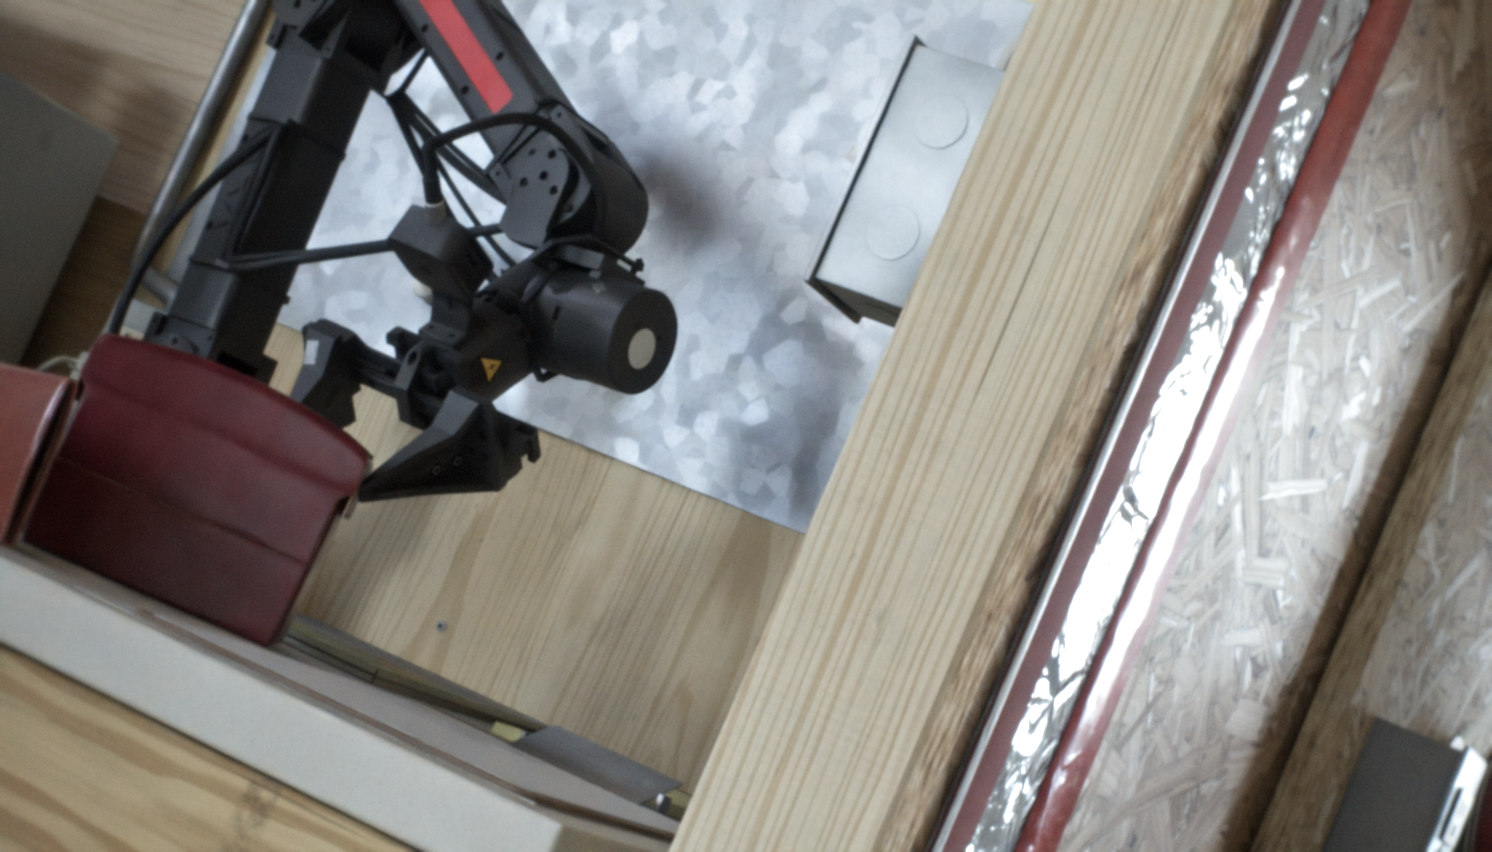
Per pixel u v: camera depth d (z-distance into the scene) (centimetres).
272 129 176.5
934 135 111.0
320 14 176.7
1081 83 107.3
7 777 130.0
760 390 187.2
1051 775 112.5
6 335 205.0
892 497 106.0
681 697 184.3
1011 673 103.9
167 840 125.9
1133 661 116.7
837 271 111.3
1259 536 127.4
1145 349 105.0
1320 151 115.5
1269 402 122.0
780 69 192.6
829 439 184.4
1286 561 132.6
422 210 156.5
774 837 104.5
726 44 194.7
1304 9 107.8
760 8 194.4
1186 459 113.9
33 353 211.4
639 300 159.9
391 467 153.5
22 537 153.6
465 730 146.2
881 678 104.4
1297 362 123.6
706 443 187.8
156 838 126.1
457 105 202.0
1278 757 143.4
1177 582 119.3
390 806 118.4
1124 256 104.9
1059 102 107.4
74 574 140.4
